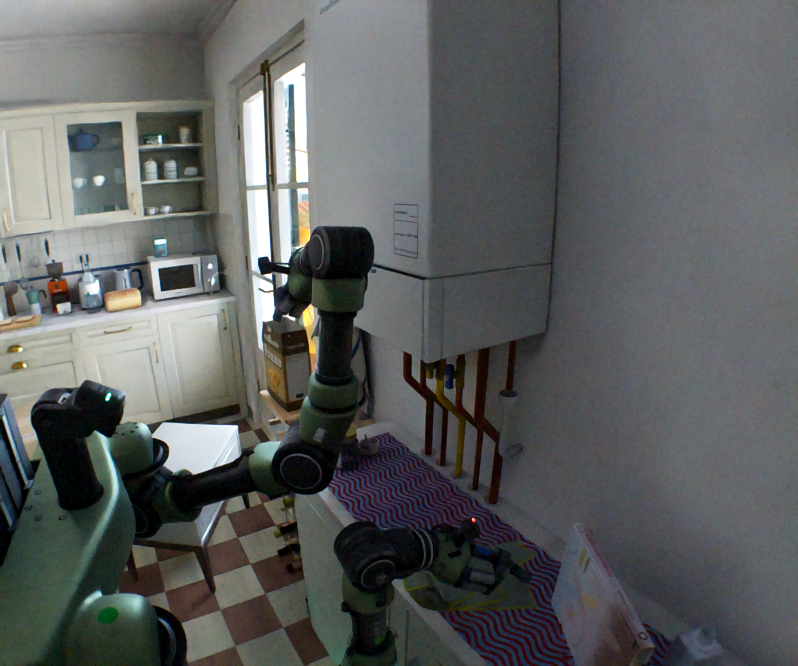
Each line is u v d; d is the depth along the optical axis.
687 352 0.635
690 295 0.617
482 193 0.699
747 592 0.566
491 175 0.699
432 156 0.634
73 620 0.389
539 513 0.967
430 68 0.595
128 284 2.910
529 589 0.787
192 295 3.040
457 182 0.668
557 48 0.706
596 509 0.828
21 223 2.390
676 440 0.668
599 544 0.829
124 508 0.590
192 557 1.948
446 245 0.688
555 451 0.904
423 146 0.638
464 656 0.661
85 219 2.596
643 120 0.623
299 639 1.558
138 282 3.164
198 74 2.981
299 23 1.584
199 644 1.502
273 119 2.082
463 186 0.676
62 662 0.351
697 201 0.580
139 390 2.824
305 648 1.519
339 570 1.096
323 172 0.926
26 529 0.487
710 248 0.577
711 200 0.561
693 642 0.535
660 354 0.676
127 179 2.669
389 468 1.197
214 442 2.019
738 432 0.575
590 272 0.768
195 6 2.321
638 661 0.469
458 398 0.980
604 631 0.549
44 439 0.511
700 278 0.599
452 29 0.593
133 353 2.751
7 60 2.287
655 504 0.712
